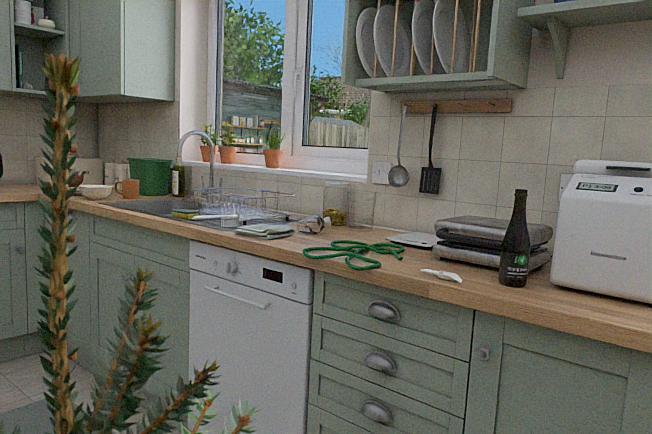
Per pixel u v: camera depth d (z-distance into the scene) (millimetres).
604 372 1025
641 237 1083
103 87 2723
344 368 1451
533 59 1616
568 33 1546
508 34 1462
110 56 2669
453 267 1379
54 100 425
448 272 1256
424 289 1221
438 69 1708
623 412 1002
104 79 2725
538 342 1097
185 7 2783
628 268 1097
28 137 3112
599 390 1034
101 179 3223
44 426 2107
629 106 1451
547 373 1097
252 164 2753
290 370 1577
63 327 446
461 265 1409
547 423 1105
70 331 2616
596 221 1138
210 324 1822
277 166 2495
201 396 497
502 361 1160
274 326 1609
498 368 1159
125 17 2581
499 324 1150
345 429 1465
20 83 2806
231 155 2701
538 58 1606
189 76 2856
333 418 1491
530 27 1592
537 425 1119
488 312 1123
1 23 2660
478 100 1718
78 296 2528
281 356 1599
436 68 1706
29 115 3101
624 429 1002
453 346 1227
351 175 2161
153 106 2987
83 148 3378
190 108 2887
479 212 1758
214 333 1811
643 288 1079
